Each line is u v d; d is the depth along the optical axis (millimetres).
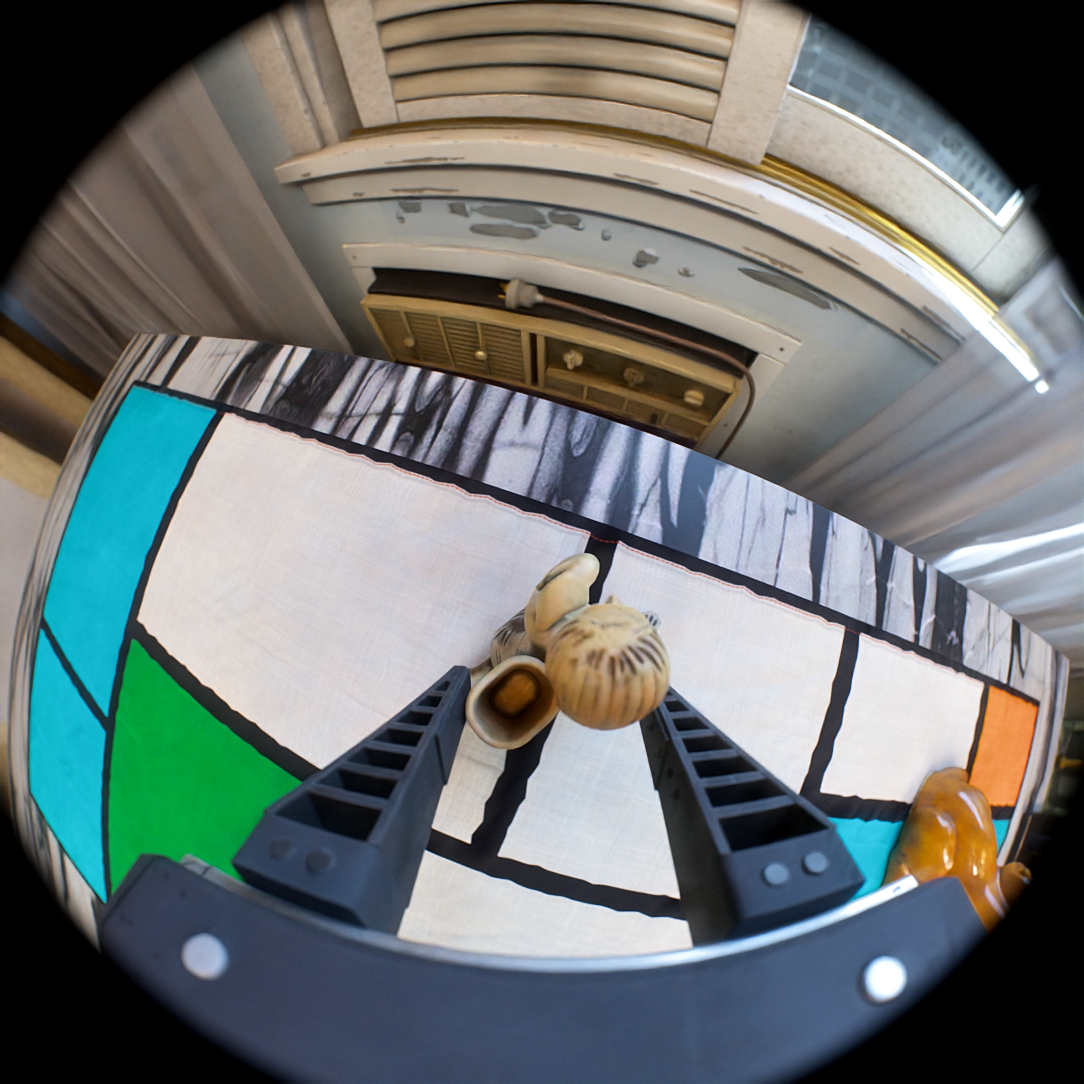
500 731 110
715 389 501
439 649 185
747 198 249
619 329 489
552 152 270
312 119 253
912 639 176
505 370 636
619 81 203
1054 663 153
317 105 237
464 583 193
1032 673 156
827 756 162
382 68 203
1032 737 139
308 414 224
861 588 186
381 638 187
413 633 187
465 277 526
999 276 186
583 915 147
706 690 176
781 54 112
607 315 496
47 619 190
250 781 165
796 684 174
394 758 72
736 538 196
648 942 139
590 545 196
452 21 150
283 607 192
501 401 220
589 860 156
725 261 363
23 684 171
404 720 85
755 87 158
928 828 118
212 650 185
